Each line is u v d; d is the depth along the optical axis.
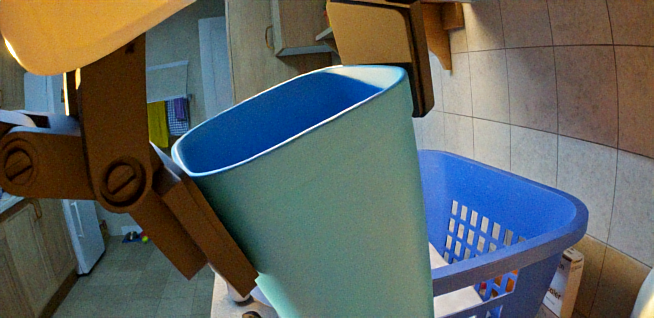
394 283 0.108
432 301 0.130
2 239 1.543
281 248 0.091
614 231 0.451
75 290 2.456
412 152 0.102
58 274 2.234
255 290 0.325
